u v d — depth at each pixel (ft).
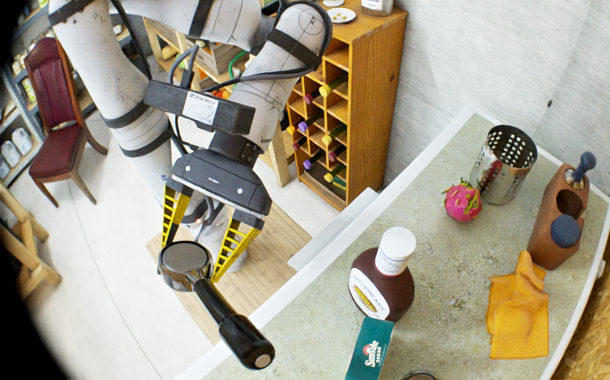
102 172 5.665
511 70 2.900
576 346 1.775
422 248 2.059
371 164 4.813
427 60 3.569
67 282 3.967
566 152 2.913
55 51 3.906
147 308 4.047
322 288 1.874
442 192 2.338
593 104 2.414
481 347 1.619
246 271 2.546
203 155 1.232
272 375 1.502
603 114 2.377
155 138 1.362
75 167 4.477
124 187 5.473
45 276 3.555
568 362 1.702
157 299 4.178
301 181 5.771
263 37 1.445
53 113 4.583
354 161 4.310
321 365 1.565
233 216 1.161
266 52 1.292
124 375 3.192
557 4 2.160
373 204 2.273
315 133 4.602
